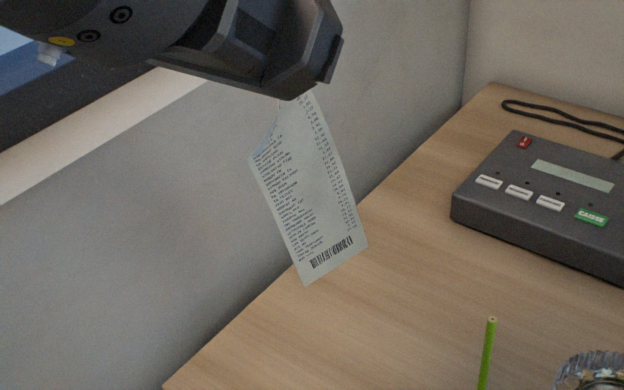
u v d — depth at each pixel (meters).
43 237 0.625
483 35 1.184
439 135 1.094
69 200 0.634
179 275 0.796
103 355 0.739
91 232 0.668
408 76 1.079
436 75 1.157
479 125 1.111
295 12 0.322
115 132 0.657
